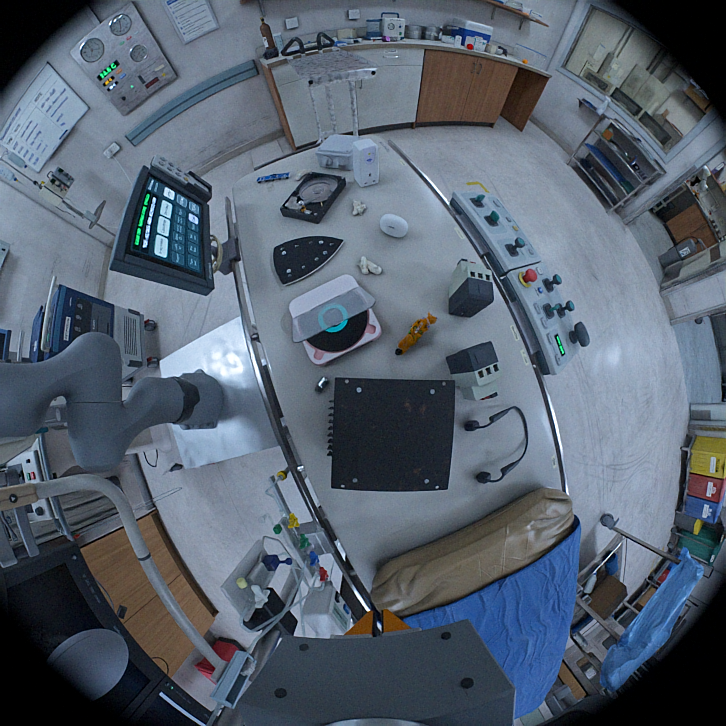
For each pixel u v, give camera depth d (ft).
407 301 1.238
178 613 0.579
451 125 4.917
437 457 0.755
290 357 1.238
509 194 4.246
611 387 3.222
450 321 1.201
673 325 3.033
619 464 2.819
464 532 0.909
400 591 0.752
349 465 0.777
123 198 4.071
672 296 2.750
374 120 4.372
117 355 0.827
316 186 1.381
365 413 0.805
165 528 3.495
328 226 1.367
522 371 1.116
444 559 0.784
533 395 1.086
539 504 0.791
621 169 2.751
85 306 2.297
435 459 0.755
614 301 3.530
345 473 0.772
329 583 0.977
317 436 1.156
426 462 0.756
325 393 1.191
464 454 1.074
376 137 1.535
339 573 3.162
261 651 0.296
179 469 3.561
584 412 3.246
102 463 0.595
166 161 0.938
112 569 1.498
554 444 1.023
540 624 0.493
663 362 2.970
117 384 0.800
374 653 0.164
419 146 4.716
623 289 3.540
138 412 0.911
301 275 1.284
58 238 2.723
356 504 1.075
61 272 3.023
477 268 0.938
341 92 3.293
